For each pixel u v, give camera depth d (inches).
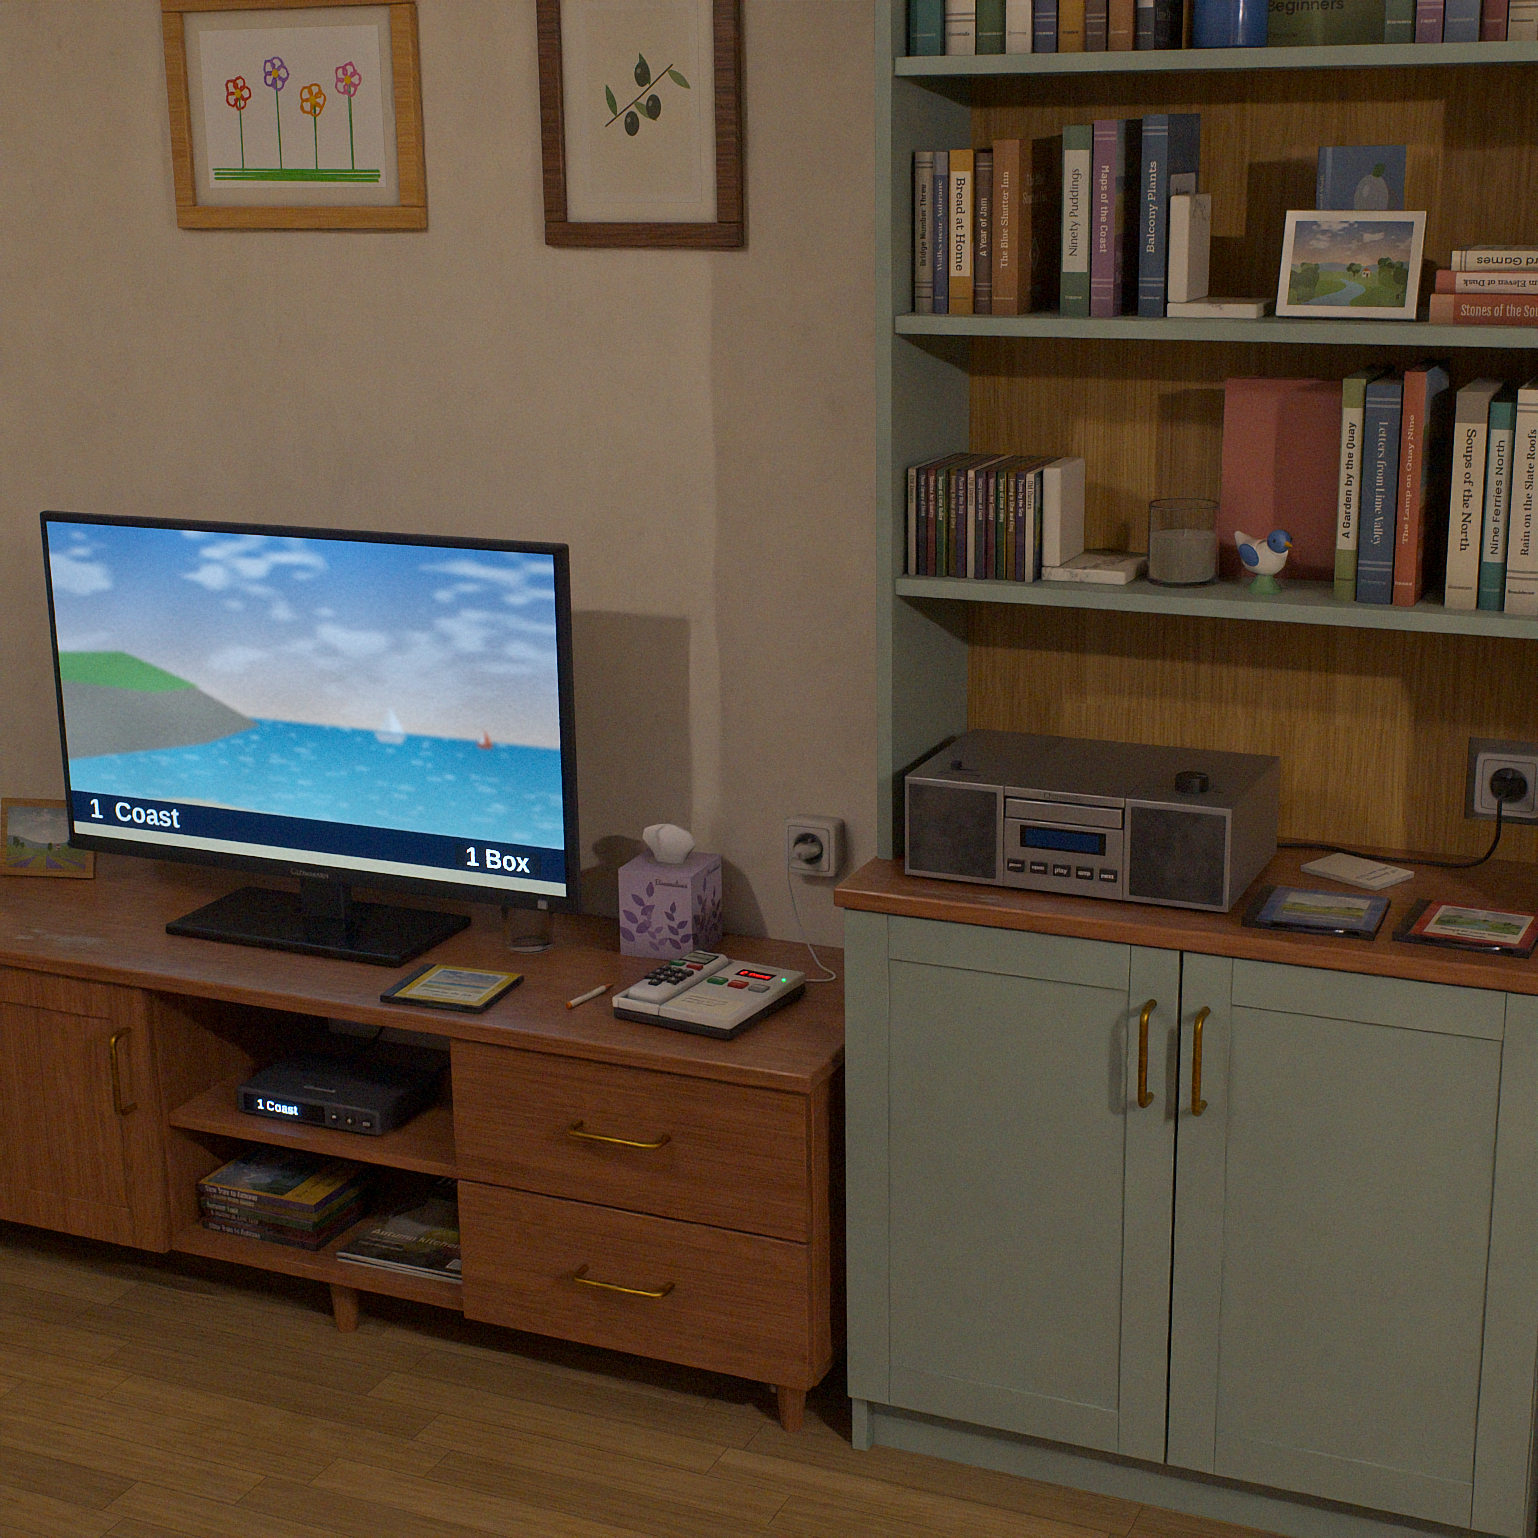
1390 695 111.98
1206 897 104.21
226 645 128.49
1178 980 103.94
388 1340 128.85
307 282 131.85
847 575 122.79
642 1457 117.19
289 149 129.72
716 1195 114.51
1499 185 104.69
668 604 127.44
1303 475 106.76
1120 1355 109.46
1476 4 95.26
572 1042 115.23
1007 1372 112.28
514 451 129.05
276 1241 129.61
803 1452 117.41
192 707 130.43
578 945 128.22
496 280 127.02
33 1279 136.31
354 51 126.66
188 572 128.36
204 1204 131.47
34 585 144.89
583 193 123.19
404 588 122.97
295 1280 135.70
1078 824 106.14
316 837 129.10
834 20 116.06
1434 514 104.90
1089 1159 107.88
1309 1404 106.33
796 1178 112.43
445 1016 118.34
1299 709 113.92
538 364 127.19
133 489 140.11
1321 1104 102.73
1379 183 103.99
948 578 109.59
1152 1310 108.22
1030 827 106.91
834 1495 113.71
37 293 139.56
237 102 130.35
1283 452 106.86
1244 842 105.79
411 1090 127.69
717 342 122.65
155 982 125.14
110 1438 119.65
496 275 126.94
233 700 129.18
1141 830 104.70
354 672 125.49
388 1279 125.46
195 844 132.64
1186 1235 106.64
